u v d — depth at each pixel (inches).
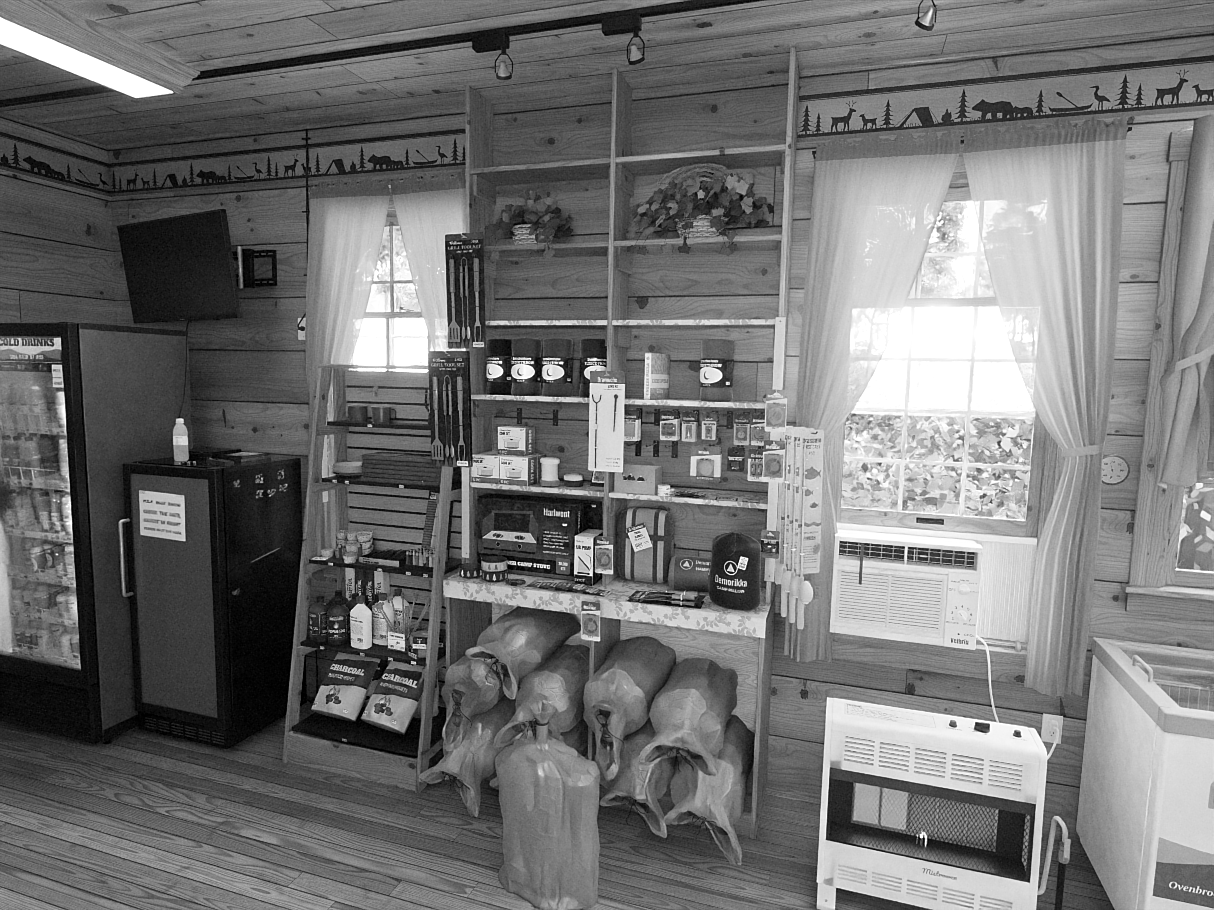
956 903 94.64
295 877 101.39
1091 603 105.09
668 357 123.81
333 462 147.10
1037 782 90.75
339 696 132.17
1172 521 105.70
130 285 152.65
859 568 113.48
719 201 112.11
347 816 115.54
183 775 126.20
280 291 149.80
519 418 134.76
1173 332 99.26
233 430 157.24
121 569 134.12
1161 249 101.55
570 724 115.22
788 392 119.60
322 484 135.22
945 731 95.18
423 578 139.56
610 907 96.91
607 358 119.22
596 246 118.17
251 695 138.12
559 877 96.52
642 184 123.36
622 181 117.40
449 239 124.89
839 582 114.95
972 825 93.58
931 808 98.77
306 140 143.86
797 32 101.58
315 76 120.21
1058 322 102.99
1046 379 104.28
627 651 120.92
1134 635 107.28
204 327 157.02
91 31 102.16
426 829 112.66
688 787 107.77
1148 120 100.74
